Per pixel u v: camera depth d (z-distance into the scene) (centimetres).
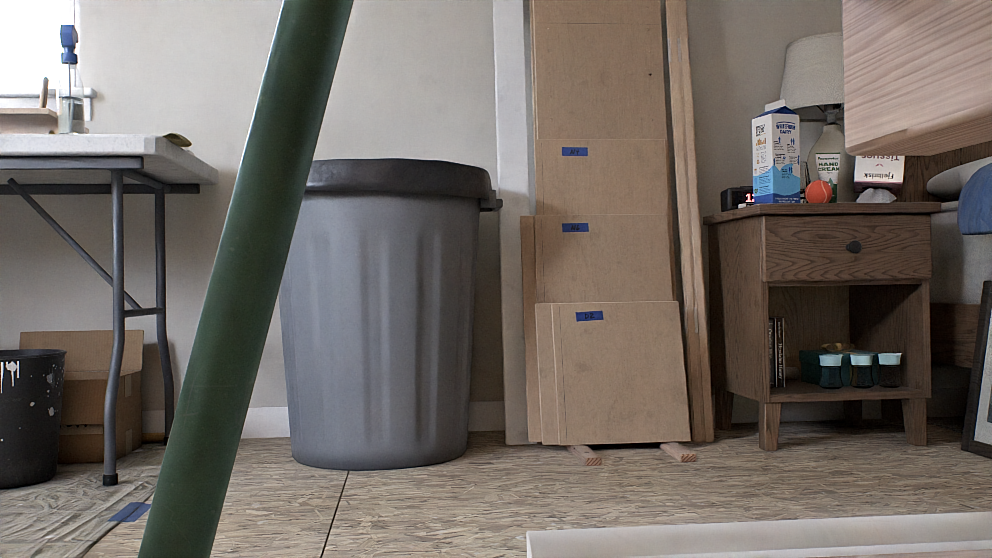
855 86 34.5
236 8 256.2
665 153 248.3
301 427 213.3
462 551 143.4
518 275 242.5
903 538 31.7
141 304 252.9
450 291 213.1
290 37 30.2
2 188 241.9
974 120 27.9
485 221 262.3
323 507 173.3
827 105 247.3
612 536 31.3
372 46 259.7
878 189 232.9
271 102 30.2
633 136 249.4
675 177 267.7
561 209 242.5
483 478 196.9
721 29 269.5
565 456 220.4
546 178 243.1
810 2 272.2
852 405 258.4
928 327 225.8
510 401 237.9
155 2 254.2
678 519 160.6
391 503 175.7
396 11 260.5
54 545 149.6
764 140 227.9
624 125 249.5
